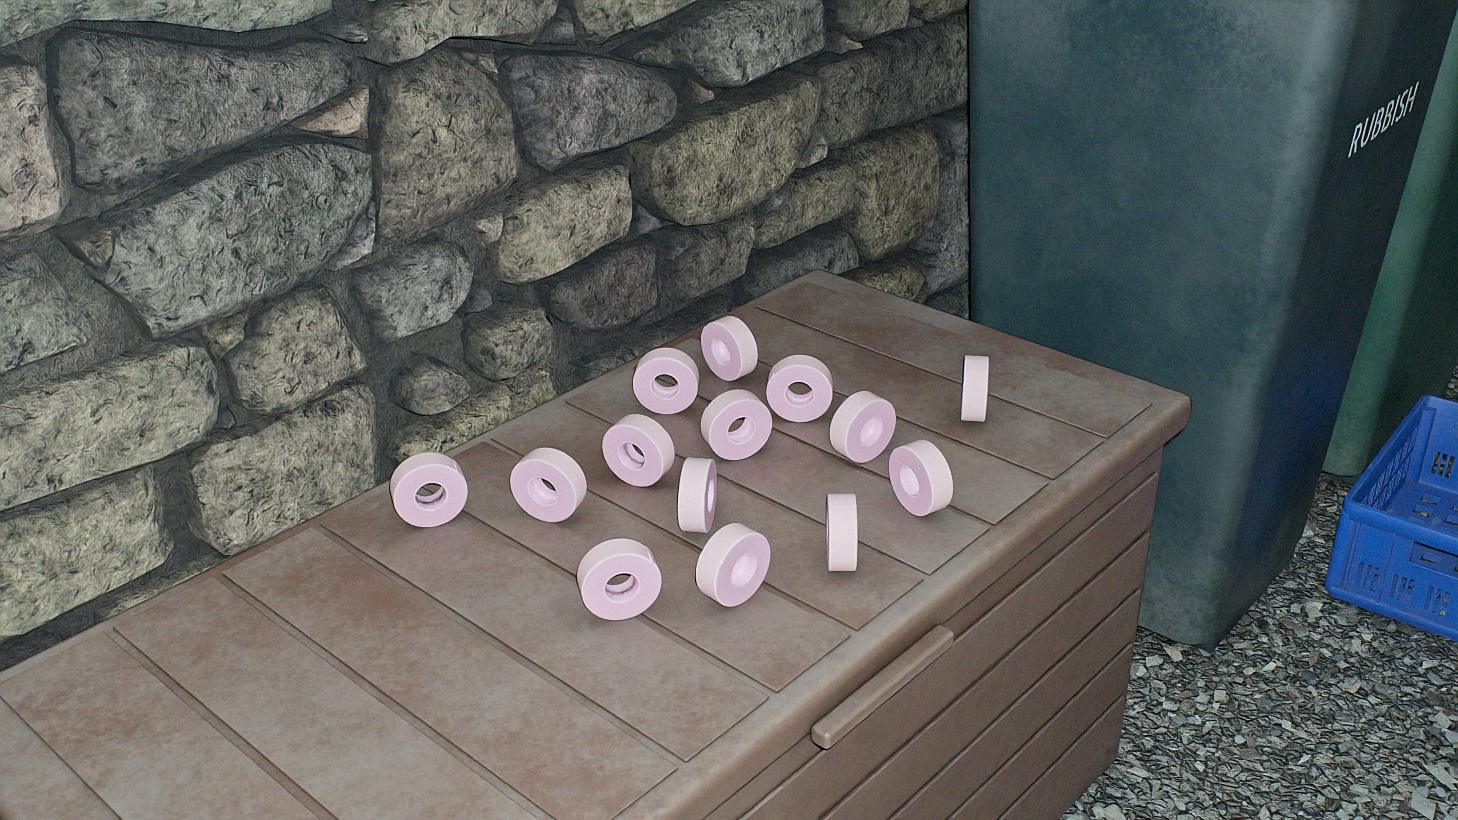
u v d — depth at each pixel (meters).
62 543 1.331
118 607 1.420
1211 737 1.886
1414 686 1.965
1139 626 2.092
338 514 1.393
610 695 1.157
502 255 1.634
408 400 1.579
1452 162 2.079
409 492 1.345
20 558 1.305
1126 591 1.637
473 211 1.615
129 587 1.441
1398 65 1.701
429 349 1.627
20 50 1.207
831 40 1.971
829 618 1.243
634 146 1.762
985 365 1.491
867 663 1.206
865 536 1.344
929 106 2.171
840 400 1.570
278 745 1.114
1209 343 1.763
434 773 1.084
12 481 1.266
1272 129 1.593
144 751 1.111
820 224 2.136
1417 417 2.292
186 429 1.367
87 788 1.081
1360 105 1.639
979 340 1.695
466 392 1.612
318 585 1.293
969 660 1.379
